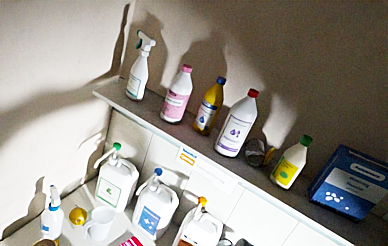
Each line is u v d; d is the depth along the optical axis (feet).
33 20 2.870
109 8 3.685
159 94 4.408
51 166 4.254
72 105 3.978
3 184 3.617
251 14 3.455
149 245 4.688
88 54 3.758
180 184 4.804
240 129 3.383
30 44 2.968
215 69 3.878
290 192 3.438
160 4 3.908
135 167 4.713
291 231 4.192
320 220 3.200
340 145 3.238
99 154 5.302
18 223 4.270
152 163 4.917
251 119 3.328
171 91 3.623
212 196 4.594
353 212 3.307
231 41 3.661
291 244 4.265
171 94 3.635
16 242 4.120
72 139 4.364
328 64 3.286
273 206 4.178
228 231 4.696
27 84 3.174
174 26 3.926
